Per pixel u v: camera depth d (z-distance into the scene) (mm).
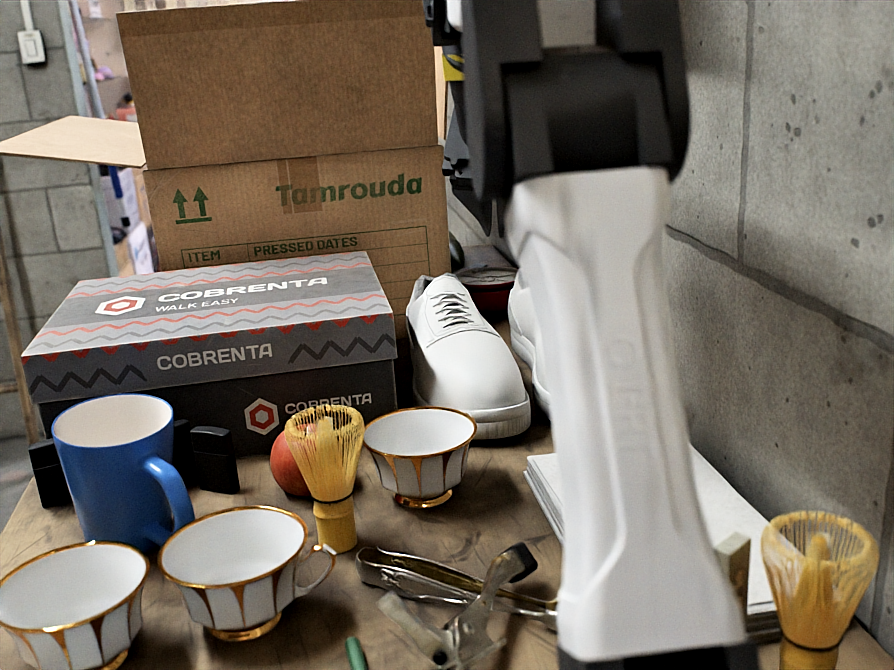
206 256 1093
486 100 376
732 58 674
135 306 921
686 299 811
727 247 719
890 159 505
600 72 383
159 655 598
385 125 1067
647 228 370
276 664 582
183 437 814
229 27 986
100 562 621
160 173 1053
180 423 811
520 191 377
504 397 846
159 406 733
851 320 562
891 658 546
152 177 1053
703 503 691
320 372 854
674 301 839
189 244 1085
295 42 1005
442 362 881
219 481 802
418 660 576
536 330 976
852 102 533
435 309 952
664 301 369
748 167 670
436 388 875
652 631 336
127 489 681
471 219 1846
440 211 1121
